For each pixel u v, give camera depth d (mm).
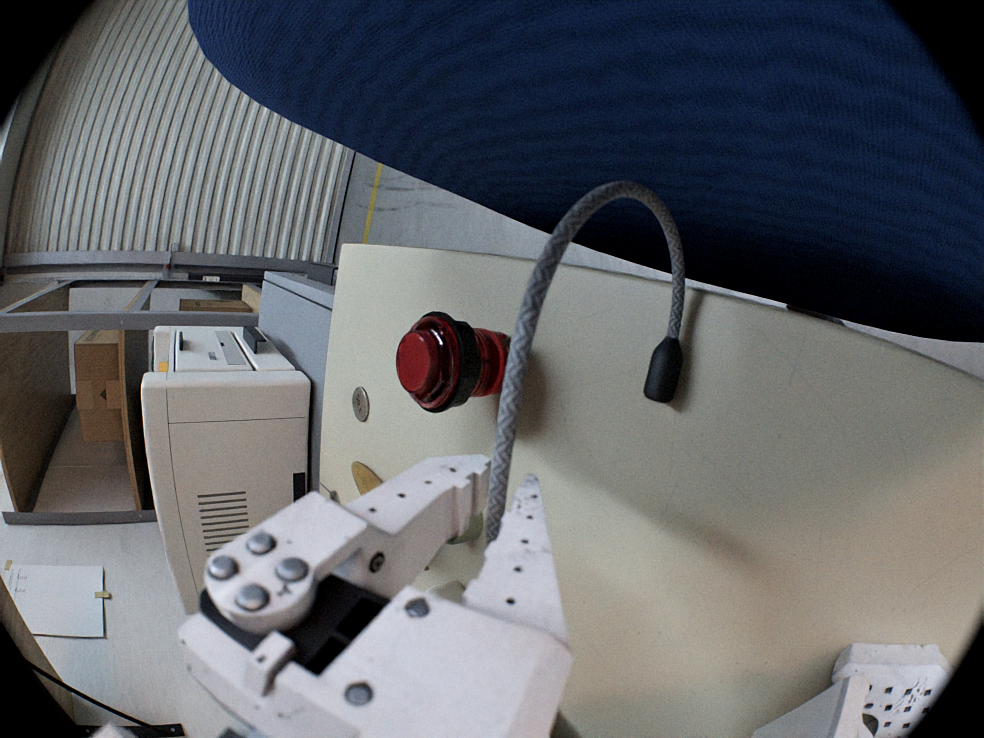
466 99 114
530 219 273
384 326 345
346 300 405
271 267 2079
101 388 679
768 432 137
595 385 198
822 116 57
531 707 51
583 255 1086
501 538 97
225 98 1579
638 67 73
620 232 229
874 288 132
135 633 453
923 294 103
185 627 55
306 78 112
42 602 353
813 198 95
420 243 1652
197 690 416
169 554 424
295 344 600
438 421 291
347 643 62
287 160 1961
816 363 123
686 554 161
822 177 81
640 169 133
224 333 656
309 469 564
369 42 86
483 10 66
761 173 98
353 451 397
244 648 55
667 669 160
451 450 281
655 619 169
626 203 175
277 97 132
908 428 93
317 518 80
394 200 1820
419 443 309
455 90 108
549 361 219
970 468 69
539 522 104
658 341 174
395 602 67
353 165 2208
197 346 547
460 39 80
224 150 1709
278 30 79
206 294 1940
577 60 78
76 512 604
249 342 600
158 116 1365
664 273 916
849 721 56
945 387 81
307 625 63
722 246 184
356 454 392
